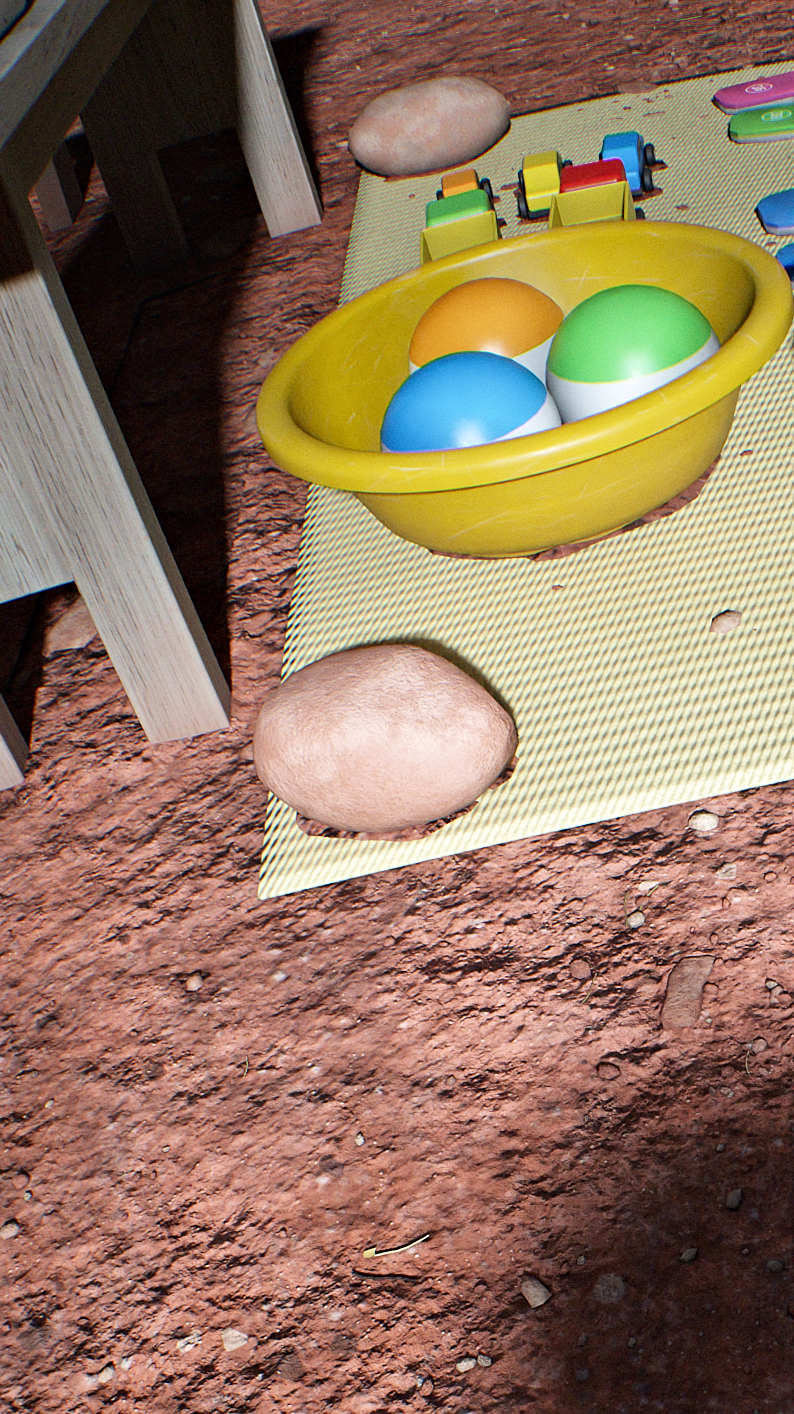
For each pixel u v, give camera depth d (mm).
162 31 1363
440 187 1542
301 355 1093
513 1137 792
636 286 1052
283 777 918
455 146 1556
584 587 1050
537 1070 816
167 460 1272
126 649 973
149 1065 860
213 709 1013
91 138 1426
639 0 1862
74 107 1098
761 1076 793
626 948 856
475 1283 746
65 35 817
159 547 939
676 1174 768
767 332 1004
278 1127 820
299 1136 815
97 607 949
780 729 935
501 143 1597
